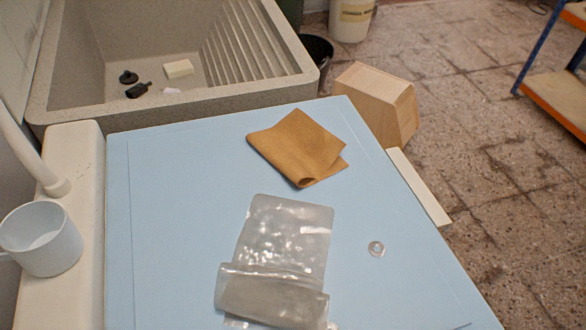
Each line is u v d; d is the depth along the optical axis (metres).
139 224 0.518
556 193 1.727
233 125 0.663
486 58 2.501
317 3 2.632
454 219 1.603
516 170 1.815
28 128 0.692
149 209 0.535
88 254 0.455
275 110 0.702
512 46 2.624
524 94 2.242
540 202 1.687
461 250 1.502
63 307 0.408
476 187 1.731
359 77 1.760
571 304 1.369
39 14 0.853
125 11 1.219
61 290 0.420
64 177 0.504
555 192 1.730
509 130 2.013
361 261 0.494
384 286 0.472
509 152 1.898
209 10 1.301
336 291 0.465
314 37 2.165
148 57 1.346
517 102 2.186
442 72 2.365
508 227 1.587
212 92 0.741
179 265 0.479
